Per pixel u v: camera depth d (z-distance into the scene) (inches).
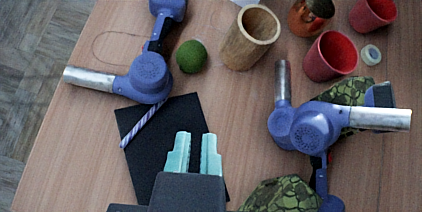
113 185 23.23
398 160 31.07
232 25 25.21
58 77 54.10
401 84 34.12
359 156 29.84
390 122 19.36
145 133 24.60
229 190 25.52
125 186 23.45
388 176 30.17
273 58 30.18
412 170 31.26
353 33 34.12
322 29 30.00
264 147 27.39
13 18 54.56
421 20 38.55
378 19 30.83
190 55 25.33
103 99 24.79
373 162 30.11
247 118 27.71
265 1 31.90
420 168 31.65
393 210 29.27
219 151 26.21
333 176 28.45
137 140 24.28
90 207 22.34
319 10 31.46
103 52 25.84
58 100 23.79
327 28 33.21
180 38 28.11
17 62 52.72
